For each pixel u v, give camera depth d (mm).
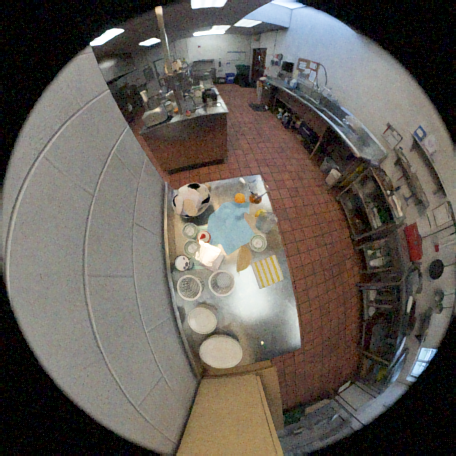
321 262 1524
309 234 1639
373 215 1102
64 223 118
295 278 1470
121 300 252
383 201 1166
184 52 1106
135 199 427
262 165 1972
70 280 111
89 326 112
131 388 93
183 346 476
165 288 538
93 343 96
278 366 1087
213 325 524
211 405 223
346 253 1555
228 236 718
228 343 524
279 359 1128
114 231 294
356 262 1508
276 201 1774
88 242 187
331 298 1368
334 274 1469
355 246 1586
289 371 1040
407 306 413
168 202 706
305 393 807
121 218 334
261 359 517
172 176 1898
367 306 1107
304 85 1541
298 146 2191
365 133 991
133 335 233
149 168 552
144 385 136
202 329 518
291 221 1690
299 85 1667
